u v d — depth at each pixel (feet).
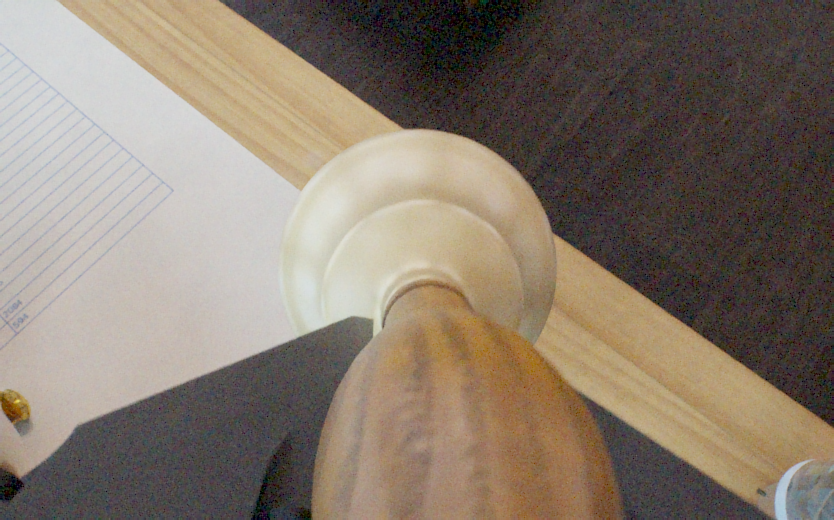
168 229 0.883
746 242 3.641
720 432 0.742
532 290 0.561
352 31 4.400
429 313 0.212
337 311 0.425
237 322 0.824
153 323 0.829
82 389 0.799
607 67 4.173
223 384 0.264
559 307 0.812
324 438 0.166
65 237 0.886
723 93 4.048
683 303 3.517
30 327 0.836
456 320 0.193
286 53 0.997
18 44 1.031
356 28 4.409
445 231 0.418
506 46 4.283
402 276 0.394
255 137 0.938
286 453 0.232
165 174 0.919
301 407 0.259
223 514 0.189
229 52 1.004
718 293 3.530
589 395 0.766
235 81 0.980
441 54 4.283
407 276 0.386
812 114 3.955
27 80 1.000
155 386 0.796
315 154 0.921
